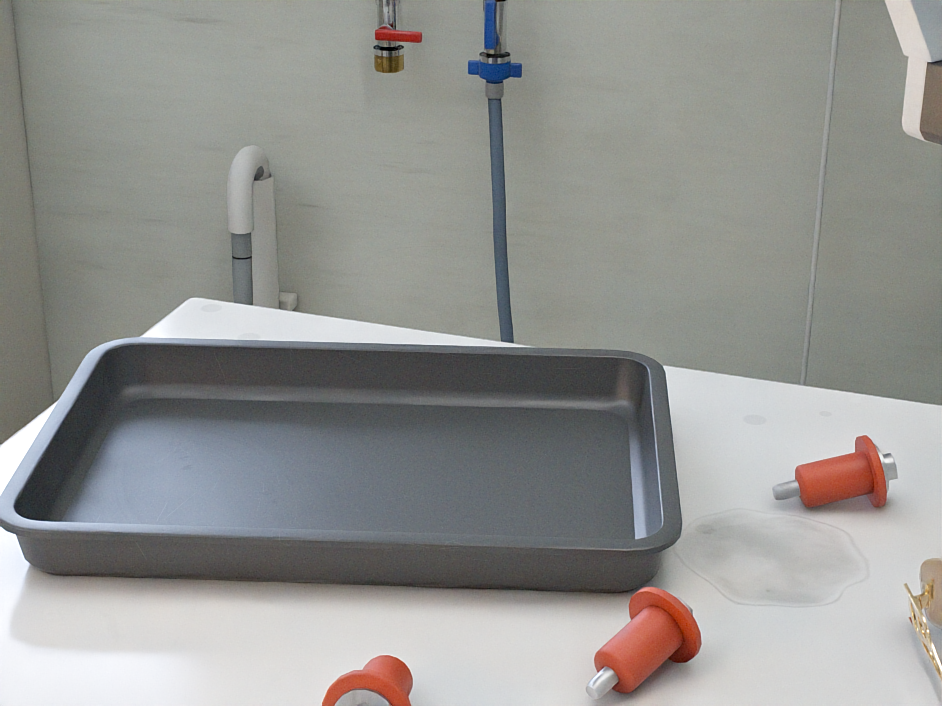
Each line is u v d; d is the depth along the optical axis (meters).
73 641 0.757
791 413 0.962
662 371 0.935
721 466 0.905
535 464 0.898
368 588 0.797
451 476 0.886
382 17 1.917
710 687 0.729
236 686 0.728
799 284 1.994
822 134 1.919
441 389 0.963
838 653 0.752
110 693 0.723
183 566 0.794
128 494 0.867
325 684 0.729
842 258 1.971
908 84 0.369
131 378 0.969
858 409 0.967
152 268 2.177
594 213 2.016
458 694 0.724
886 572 0.812
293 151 2.070
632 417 0.944
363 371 0.963
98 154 2.130
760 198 1.964
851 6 1.857
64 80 2.100
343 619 0.774
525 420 0.943
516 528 0.839
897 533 0.845
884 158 1.914
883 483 0.849
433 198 2.054
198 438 0.922
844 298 1.989
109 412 0.945
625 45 1.929
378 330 1.061
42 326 2.232
